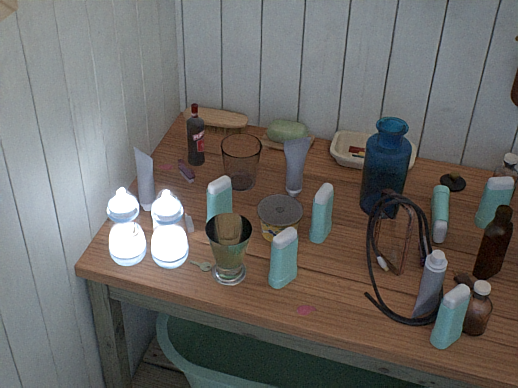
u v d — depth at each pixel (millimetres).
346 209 1474
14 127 1069
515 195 1503
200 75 1695
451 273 1327
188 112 1700
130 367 1781
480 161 1569
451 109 1520
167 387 1753
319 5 1486
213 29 1609
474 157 1568
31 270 1207
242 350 1833
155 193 1523
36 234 1196
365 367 1271
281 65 1602
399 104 1556
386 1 1431
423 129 1572
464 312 1166
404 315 1249
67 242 1312
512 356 1177
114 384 1591
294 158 1446
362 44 1504
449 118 1534
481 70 1446
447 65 1465
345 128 1641
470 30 1406
